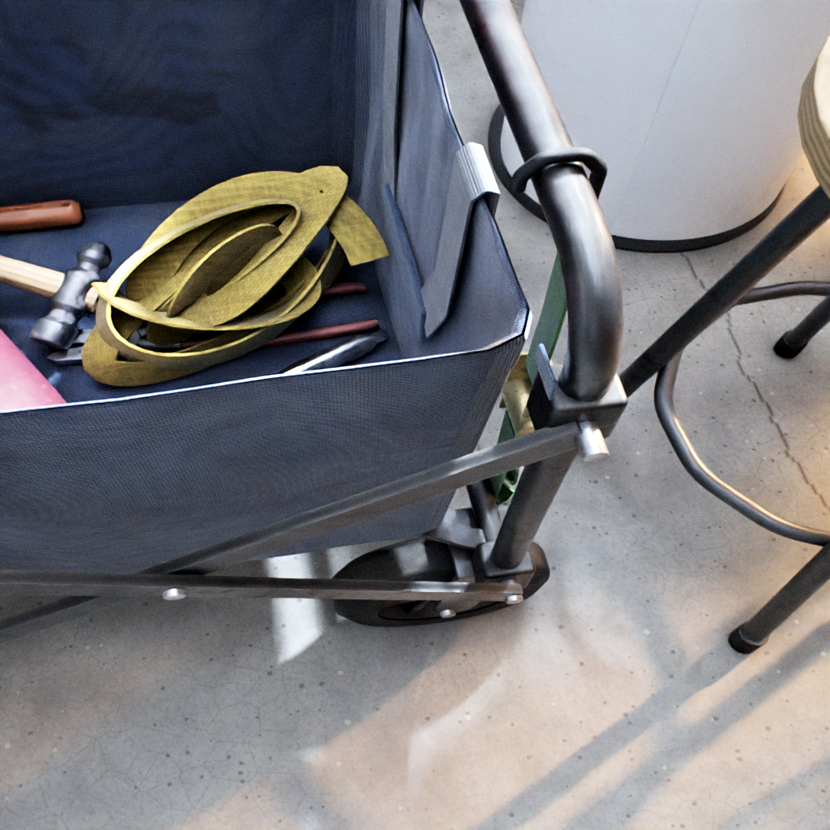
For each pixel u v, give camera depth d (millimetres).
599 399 422
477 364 427
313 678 867
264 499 558
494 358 425
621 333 394
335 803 812
